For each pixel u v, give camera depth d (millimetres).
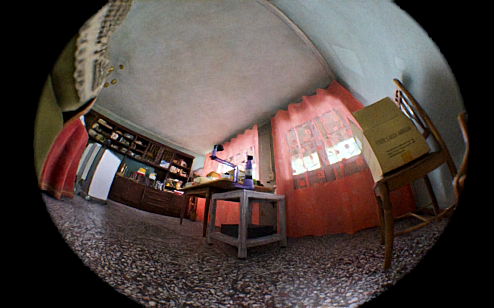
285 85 2090
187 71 1796
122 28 595
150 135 3277
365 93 999
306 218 1202
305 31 1029
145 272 135
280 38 1307
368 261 179
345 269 201
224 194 971
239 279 261
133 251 250
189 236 946
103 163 975
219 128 3221
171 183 3015
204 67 1765
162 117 2800
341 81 1582
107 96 1857
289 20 978
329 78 1832
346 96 1456
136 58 1303
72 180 322
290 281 223
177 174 3198
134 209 1653
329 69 1626
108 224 389
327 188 1225
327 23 503
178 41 1251
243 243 584
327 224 969
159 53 1365
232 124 3083
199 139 3671
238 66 1784
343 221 874
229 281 237
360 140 563
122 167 2218
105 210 655
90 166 737
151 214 1814
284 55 1569
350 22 297
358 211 824
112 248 164
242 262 462
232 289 178
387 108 370
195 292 122
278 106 2551
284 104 2495
